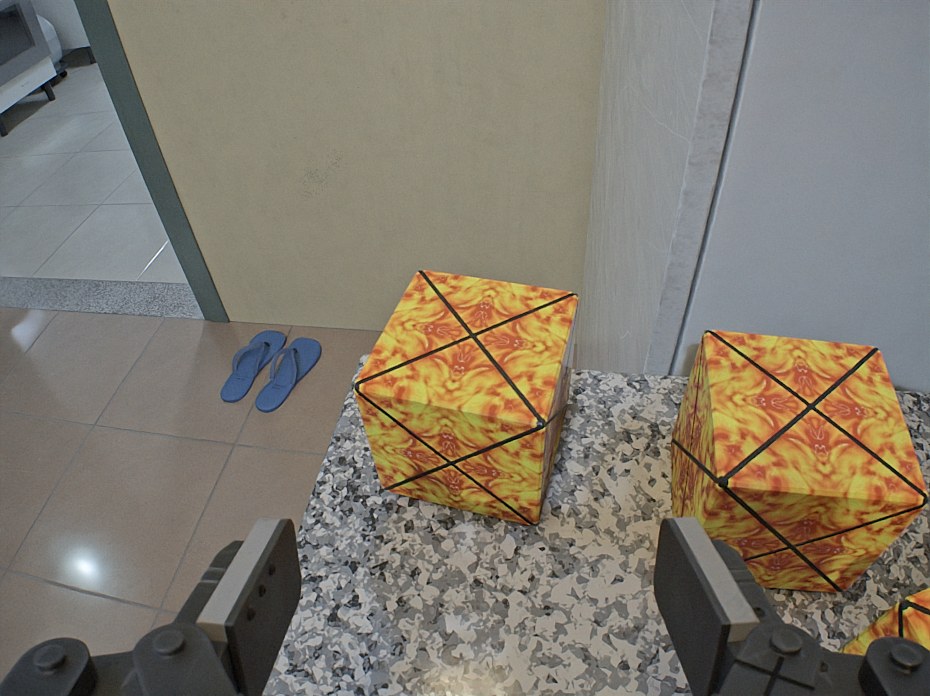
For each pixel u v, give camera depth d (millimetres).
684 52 264
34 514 1239
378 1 1010
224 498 1259
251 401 1450
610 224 652
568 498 234
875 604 193
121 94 1191
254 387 1482
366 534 228
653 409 263
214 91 1174
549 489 238
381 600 209
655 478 238
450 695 185
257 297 1581
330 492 242
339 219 1363
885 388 181
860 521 164
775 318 305
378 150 1225
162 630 92
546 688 185
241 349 1512
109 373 1544
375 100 1147
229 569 110
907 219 251
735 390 185
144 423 1416
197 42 1101
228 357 1562
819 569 187
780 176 250
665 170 310
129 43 1115
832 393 182
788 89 223
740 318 309
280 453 1337
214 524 1215
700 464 191
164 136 1265
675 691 181
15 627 1051
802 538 175
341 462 252
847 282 282
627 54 533
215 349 1586
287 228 1403
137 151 1299
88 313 1731
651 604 202
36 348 1634
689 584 111
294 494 1260
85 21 1085
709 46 219
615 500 232
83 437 1392
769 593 201
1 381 1546
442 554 221
